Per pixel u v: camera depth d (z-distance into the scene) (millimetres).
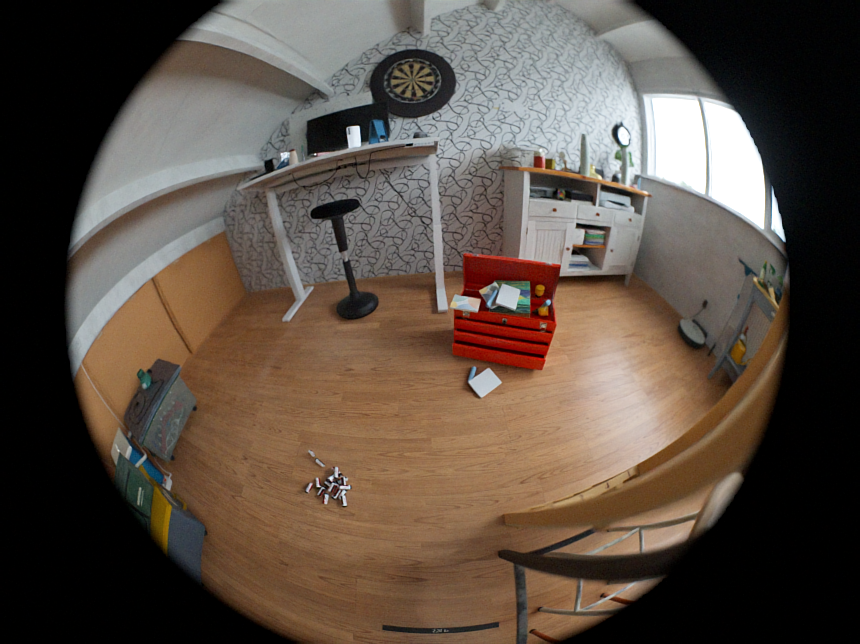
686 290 1116
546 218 1414
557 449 710
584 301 1561
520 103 1275
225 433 761
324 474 693
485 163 1597
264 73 591
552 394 948
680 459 65
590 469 586
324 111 1253
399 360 1248
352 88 1203
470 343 1270
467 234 1940
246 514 431
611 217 1356
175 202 809
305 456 754
